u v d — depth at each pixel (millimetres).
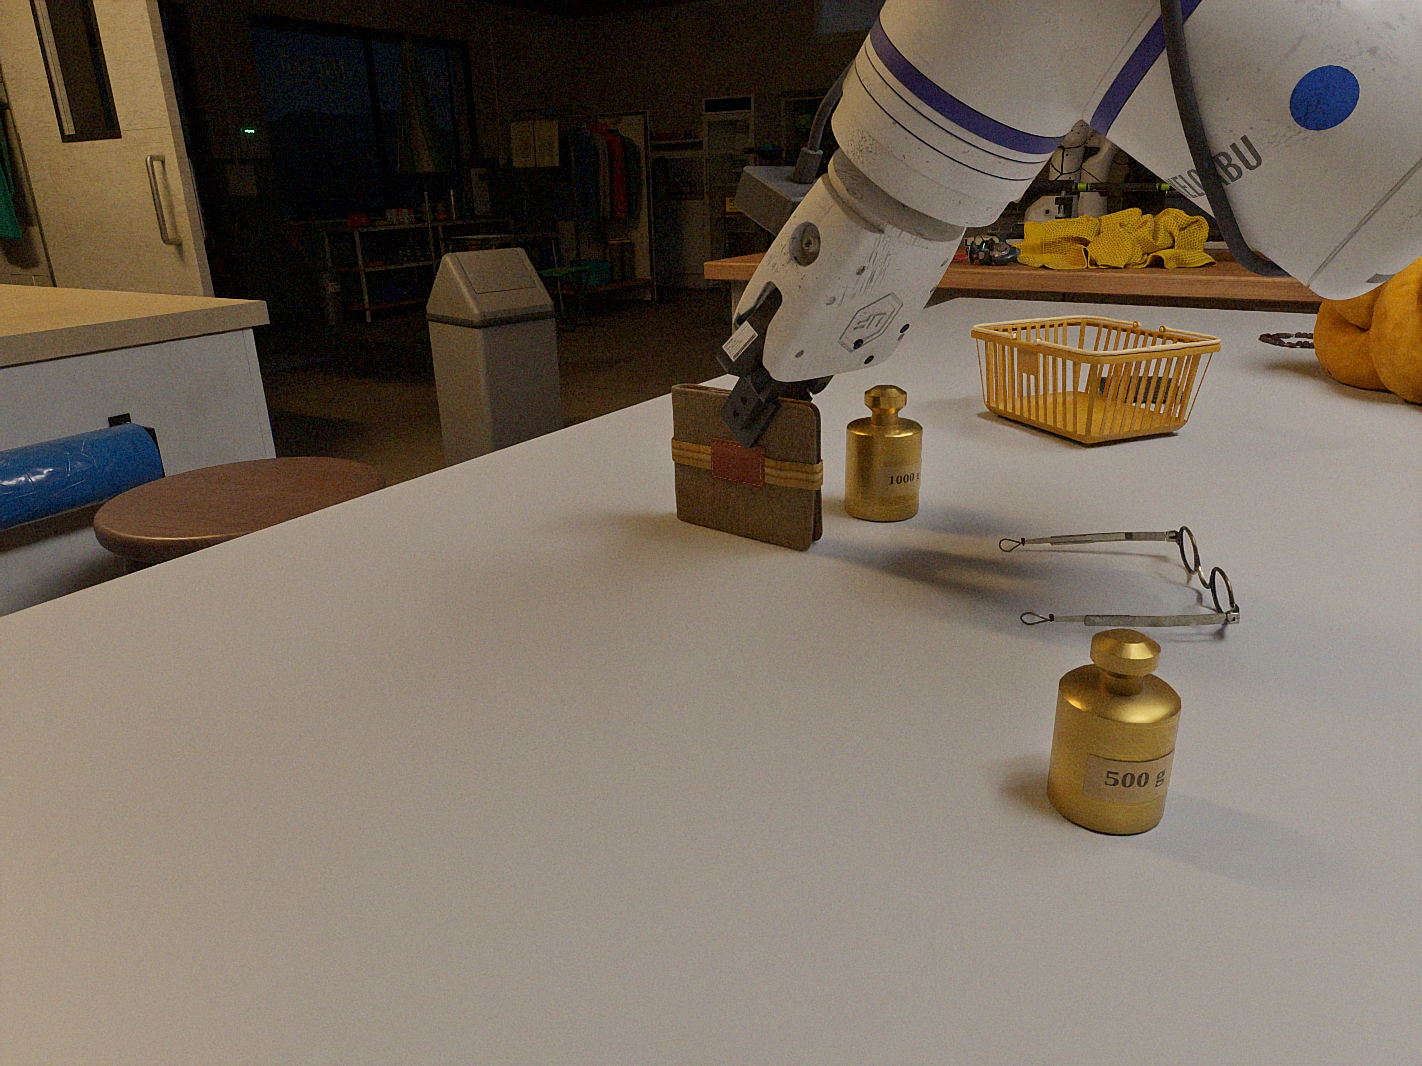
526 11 9638
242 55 7257
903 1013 264
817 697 425
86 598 549
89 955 291
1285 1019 258
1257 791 353
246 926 301
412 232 8888
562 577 560
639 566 573
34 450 1211
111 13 3009
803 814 348
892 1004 267
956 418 893
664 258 9934
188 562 598
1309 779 359
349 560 594
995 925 294
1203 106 349
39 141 3411
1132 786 324
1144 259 1884
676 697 428
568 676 449
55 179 3435
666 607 518
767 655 463
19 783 378
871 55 417
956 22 380
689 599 527
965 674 441
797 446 571
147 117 3080
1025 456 770
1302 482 690
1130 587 527
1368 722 394
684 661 460
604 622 502
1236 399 937
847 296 476
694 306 8529
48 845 341
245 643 490
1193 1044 252
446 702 429
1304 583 525
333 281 7904
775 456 583
